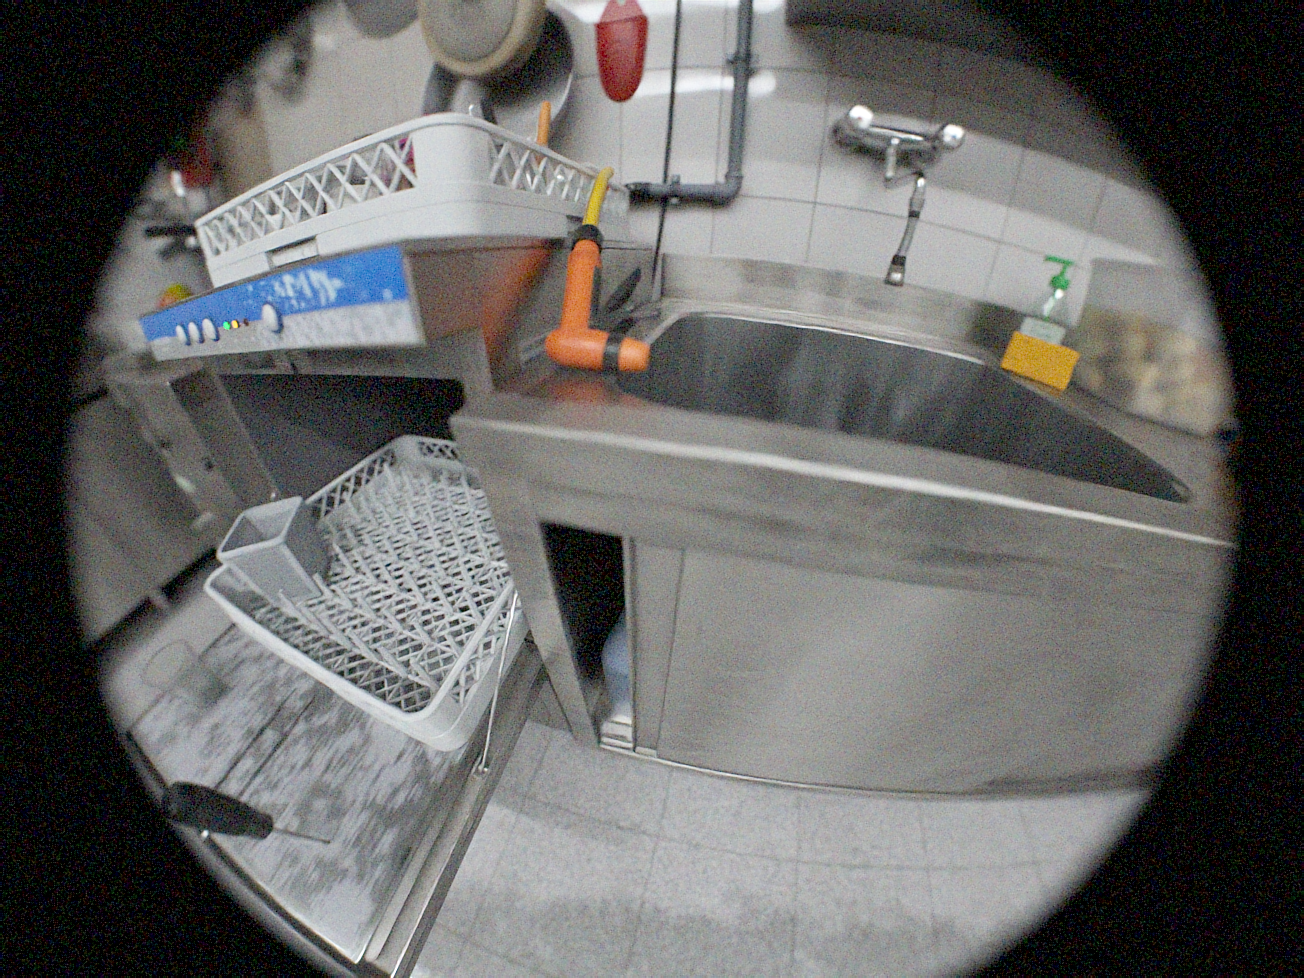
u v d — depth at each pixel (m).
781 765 0.502
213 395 0.385
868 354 0.596
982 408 0.533
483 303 0.242
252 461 0.464
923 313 0.635
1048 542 0.165
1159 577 0.162
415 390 0.783
